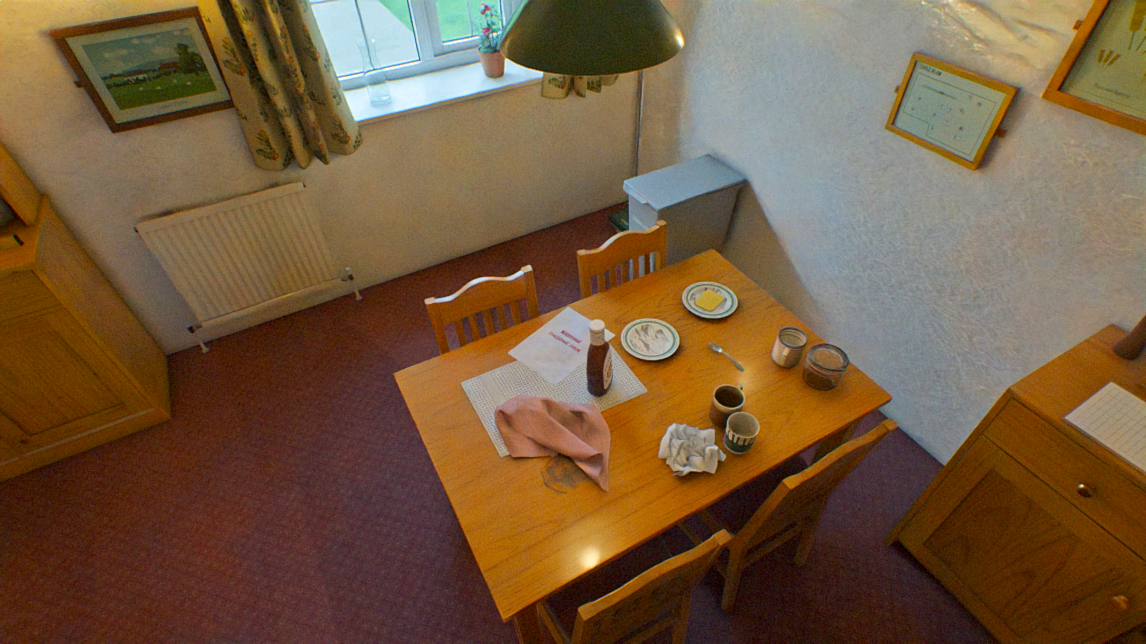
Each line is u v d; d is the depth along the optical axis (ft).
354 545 6.957
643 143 11.008
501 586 4.176
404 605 6.454
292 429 8.182
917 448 7.736
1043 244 5.560
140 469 7.772
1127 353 4.927
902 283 7.102
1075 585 4.925
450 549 6.895
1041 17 4.935
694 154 9.761
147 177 7.608
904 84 6.107
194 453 7.934
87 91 6.696
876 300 7.542
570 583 4.222
